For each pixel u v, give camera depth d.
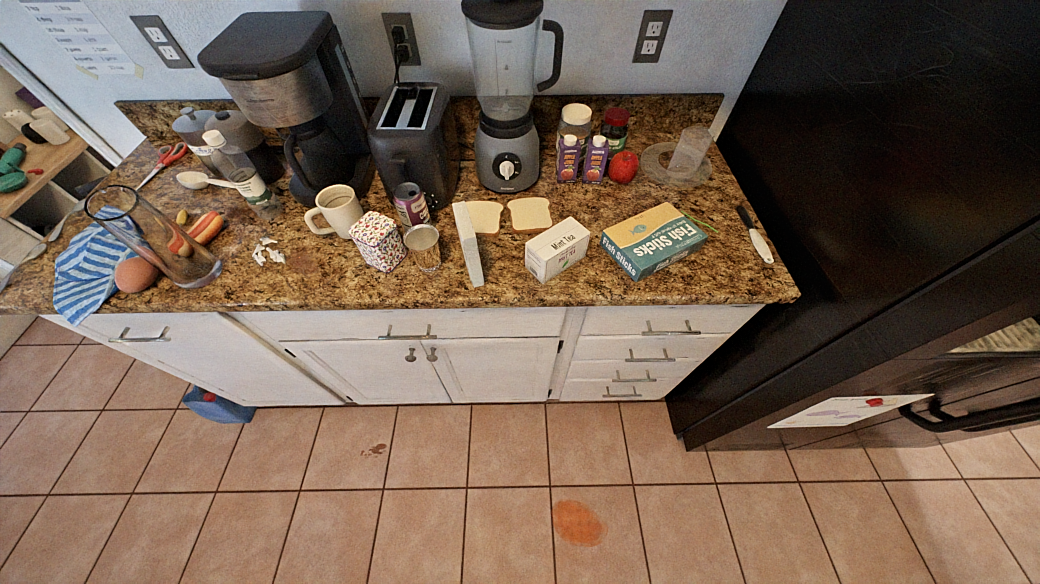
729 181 0.927
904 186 0.566
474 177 0.941
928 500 1.302
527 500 1.308
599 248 0.797
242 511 1.293
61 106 0.984
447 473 1.360
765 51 0.872
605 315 0.828
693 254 0.785
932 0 0.524
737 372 1.001
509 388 1.274
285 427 1.460
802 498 1.308
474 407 1.503
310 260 0.781
